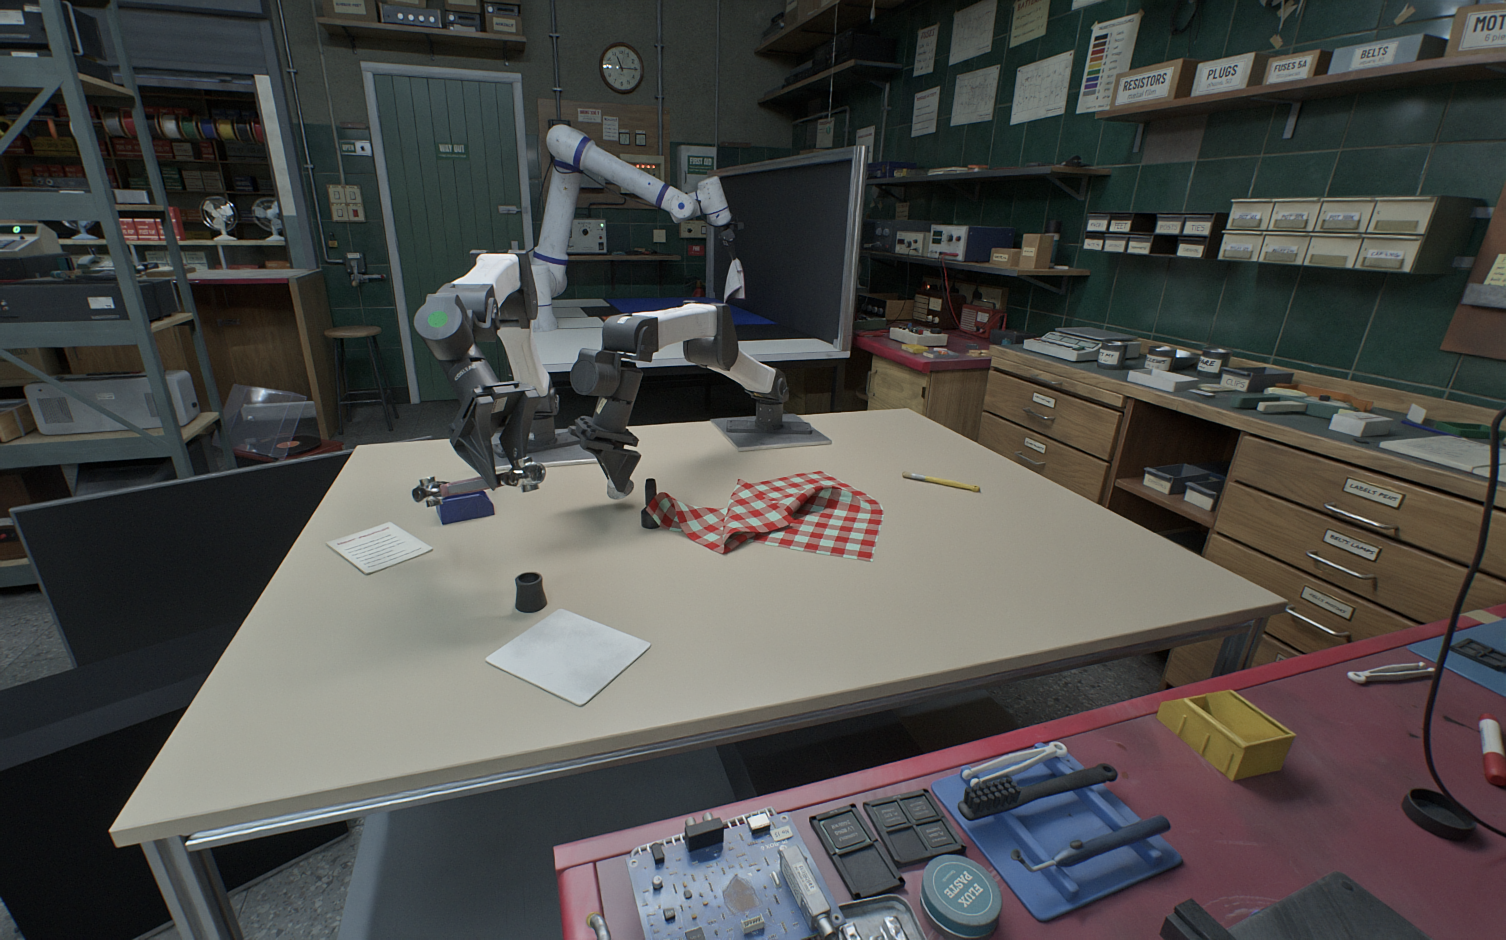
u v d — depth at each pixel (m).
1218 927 0.344
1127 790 0.588
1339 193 1.709
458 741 0.644
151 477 2.303
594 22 4.157
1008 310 2.894
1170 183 2.137
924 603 0.899
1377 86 1.559
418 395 4.625
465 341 0.828
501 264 1.033
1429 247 1.446
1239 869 0.517
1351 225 1.548
